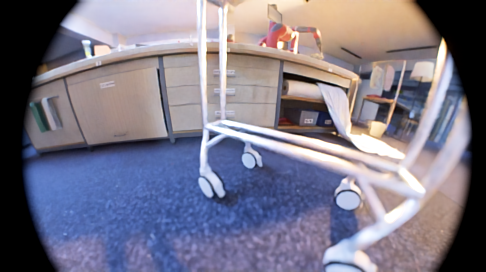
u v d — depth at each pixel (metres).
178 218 0.372
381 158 0.844
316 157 0.262
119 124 0.769
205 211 0.413
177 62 0.718
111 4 0.893
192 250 0.280
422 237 0.215
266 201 0.471
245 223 0.378
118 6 0.989
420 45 1.149
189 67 0.756
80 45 1.438
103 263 0.181
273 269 0.245
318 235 0.324
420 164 0.725
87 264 0.160
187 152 0.859
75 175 0.469
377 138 1.533
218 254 0.279
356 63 3.356
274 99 1.014
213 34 2.466
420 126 0.160
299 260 0.261
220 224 0.369
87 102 0.605
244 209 0.433
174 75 0.754
